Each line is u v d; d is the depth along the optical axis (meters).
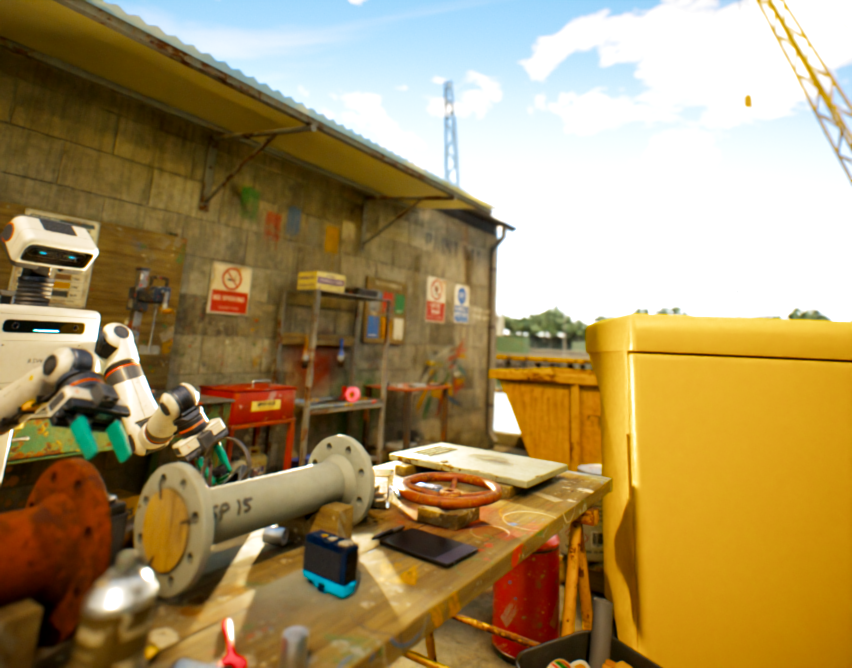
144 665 0.525
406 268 4.946
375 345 4.480
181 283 3.053
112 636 0.500
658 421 1.694
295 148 3.525
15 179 2.416
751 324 1.763
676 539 1.613
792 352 1.726
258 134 3.037
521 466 1.614
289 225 3.776
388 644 0.733
